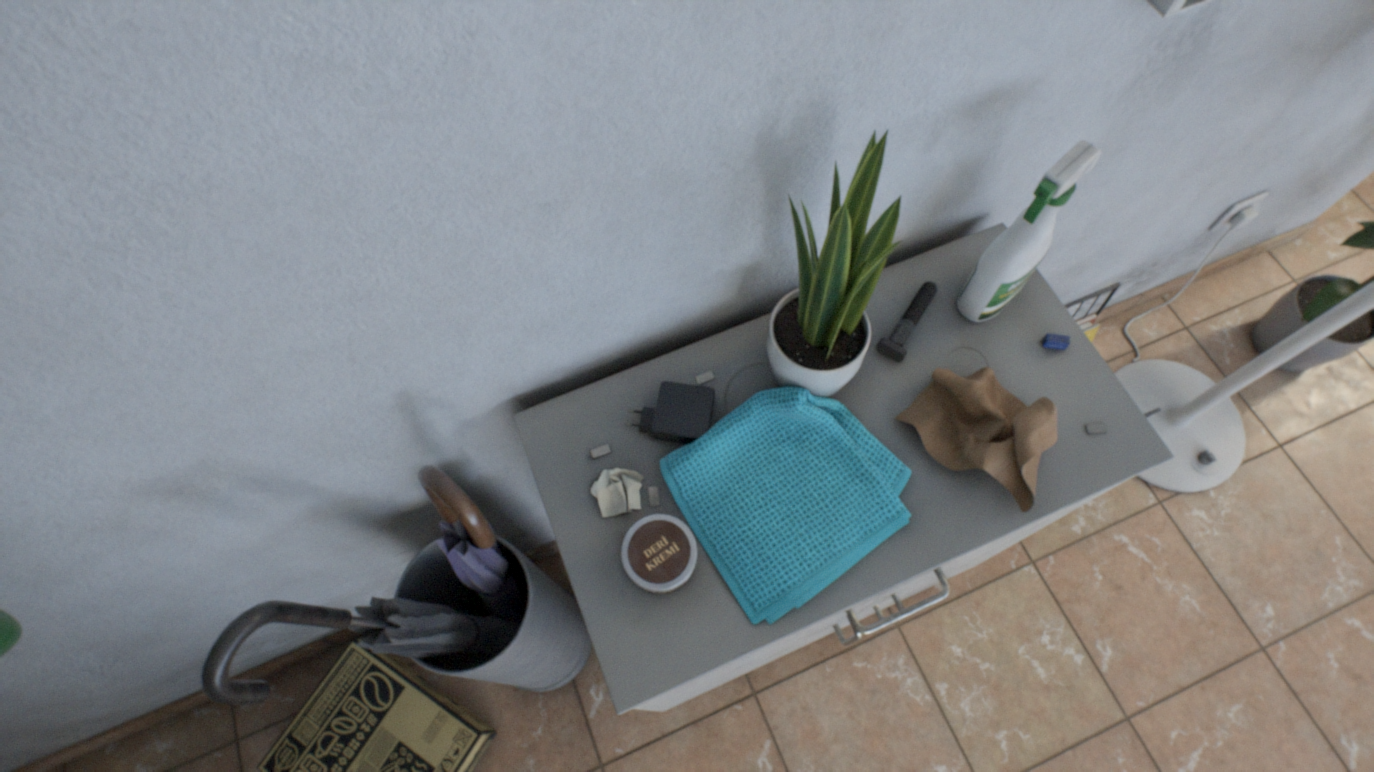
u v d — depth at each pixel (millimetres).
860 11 618
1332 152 1449
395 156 553
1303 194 1619
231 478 845
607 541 869
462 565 995
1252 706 1473
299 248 592
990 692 1494
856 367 856
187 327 616
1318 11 937
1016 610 1557
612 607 839
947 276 1004
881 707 1487
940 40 691
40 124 431
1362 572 1572
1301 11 919
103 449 708
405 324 732
